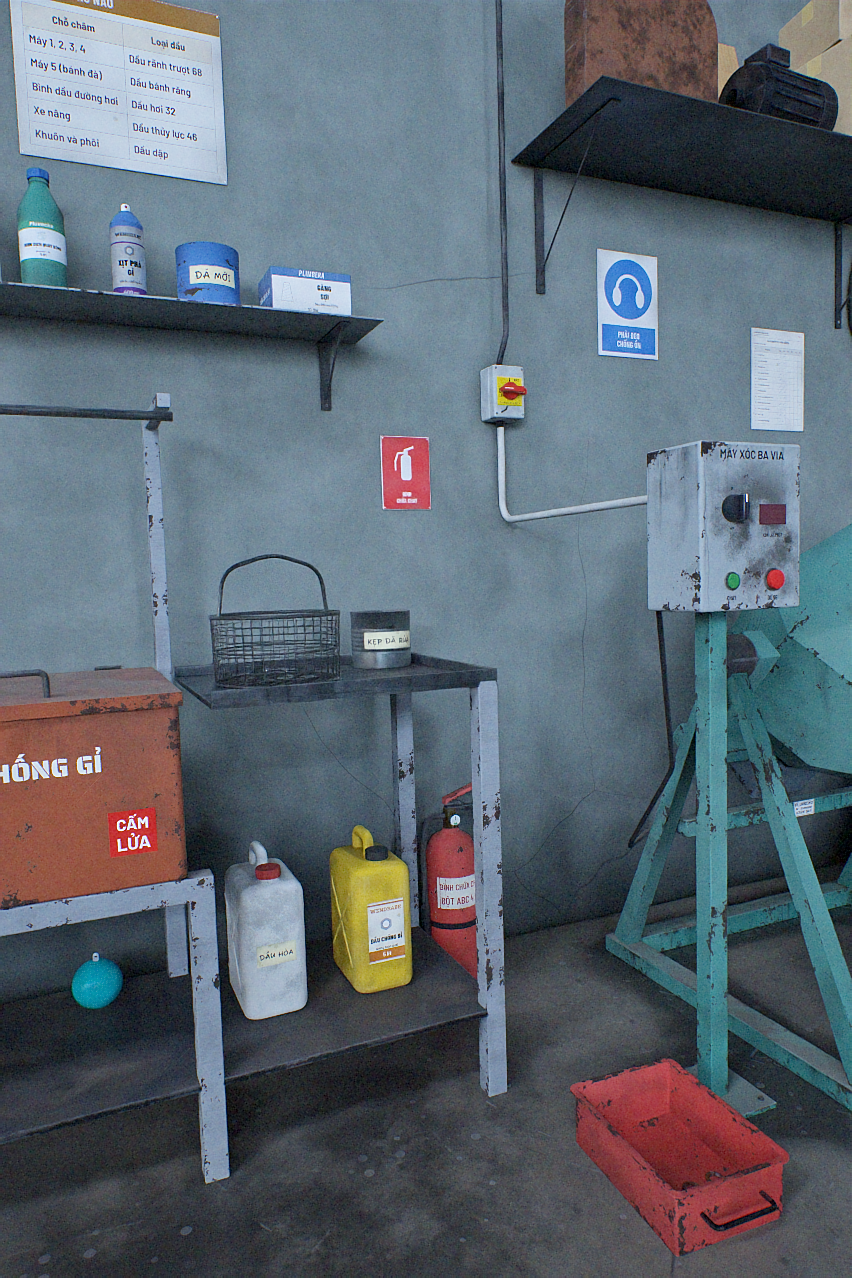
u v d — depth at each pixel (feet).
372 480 6.858
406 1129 5.038
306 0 6.411
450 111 6.927
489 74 7.043
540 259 7.322
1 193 5.691
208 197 6.219
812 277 8.585
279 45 6.353
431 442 7.042
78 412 4.828
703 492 4.536
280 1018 5.258
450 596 7.199
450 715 7.269
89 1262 4.122
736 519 4.561
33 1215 4.441
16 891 4.158
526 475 7.418
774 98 6.785
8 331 5.758
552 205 7.354
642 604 7.999
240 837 6.610
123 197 5.991
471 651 7.311
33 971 6.073
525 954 7.291
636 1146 4.808
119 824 4.329
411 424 6.961
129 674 5.298
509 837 7.579
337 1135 5.003
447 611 7.197
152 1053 4.911
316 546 6.707
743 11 8.036
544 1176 4.611
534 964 7.101
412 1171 4.681
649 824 8.194
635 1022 6.145
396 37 6.708
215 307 5.720
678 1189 4.466
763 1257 4.027
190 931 4.562
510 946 7.456
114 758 4.301
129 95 5.954
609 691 7.911
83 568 6.038
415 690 4.941
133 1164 4.807
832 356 8.760
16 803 4.134
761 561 4.728
